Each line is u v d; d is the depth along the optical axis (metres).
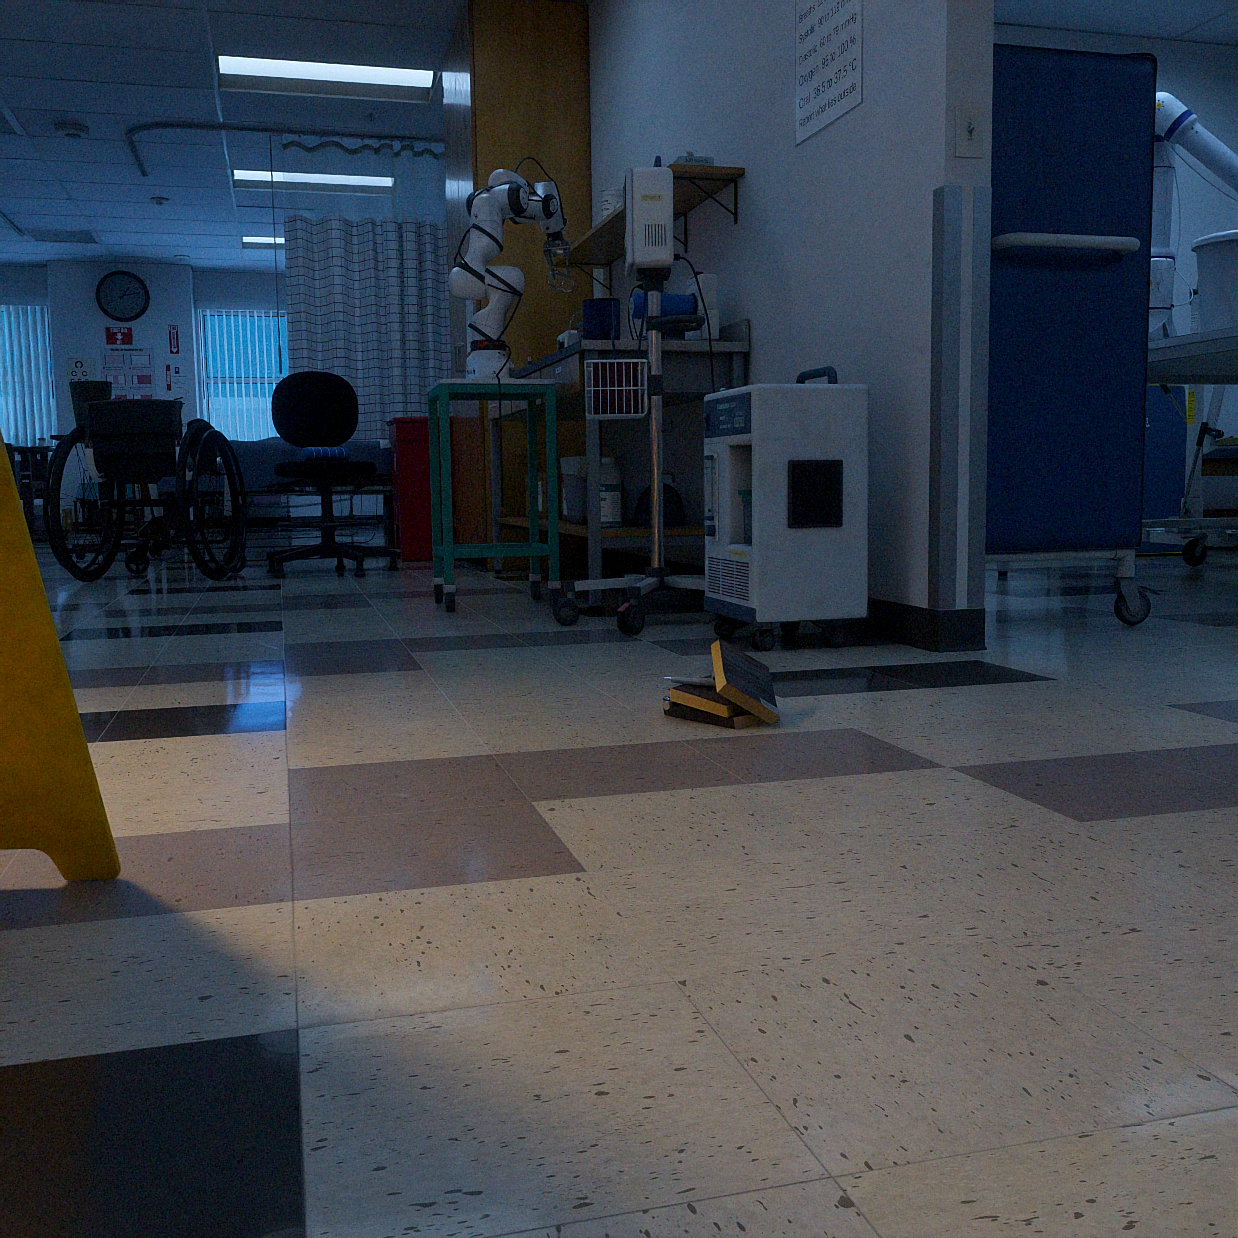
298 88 7.140
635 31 5.080
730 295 4.166
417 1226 0.693
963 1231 0.681
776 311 3.794
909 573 3.062
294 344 8.021
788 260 3.690
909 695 2.362
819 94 3.429
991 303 3.179
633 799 1.619
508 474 5.897
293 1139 0.788
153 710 2.327
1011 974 1.031
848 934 1.128
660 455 3.567
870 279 3.193
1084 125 3.198
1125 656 2.825
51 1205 0.719
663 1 4.714
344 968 1.066
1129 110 3.227
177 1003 0.999
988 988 1.004
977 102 2.826
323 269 8.062
